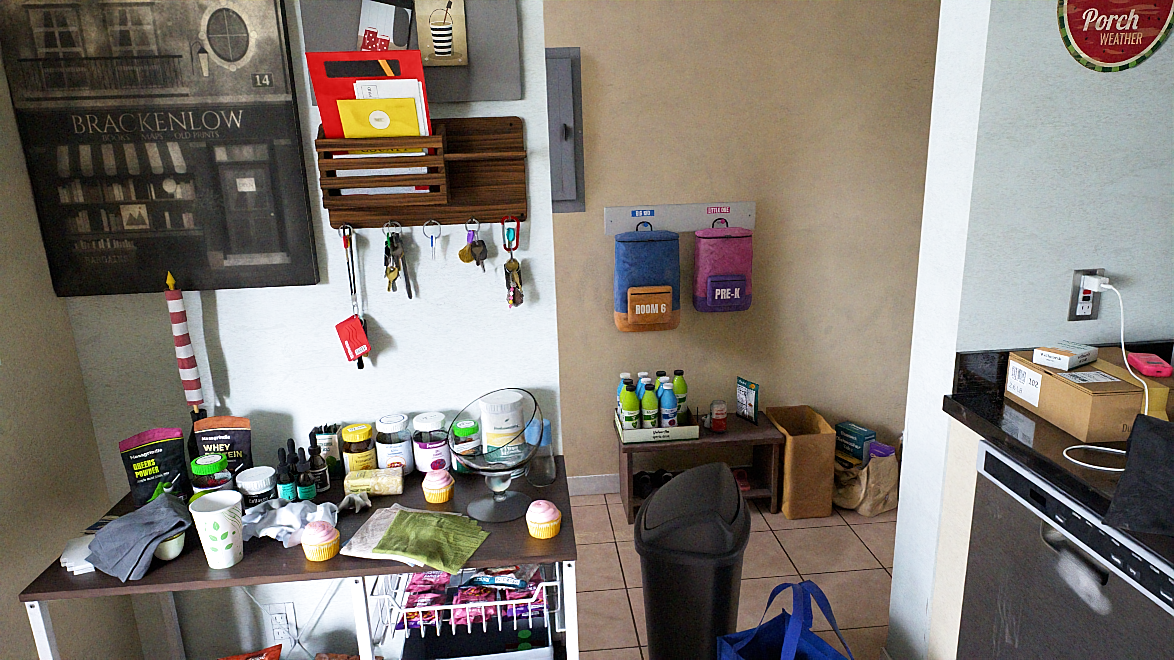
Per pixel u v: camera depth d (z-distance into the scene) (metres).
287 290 1.542
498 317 1.594
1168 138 1.618
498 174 1.505
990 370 1.701
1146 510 1.170
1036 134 1.591
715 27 2.828
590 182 2.937
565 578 1.291
